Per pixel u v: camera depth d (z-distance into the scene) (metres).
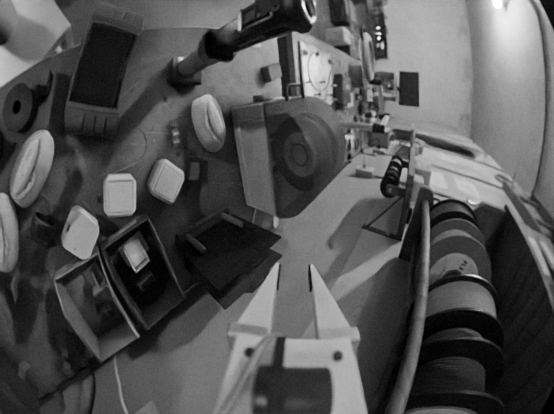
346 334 0.115
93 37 0.178
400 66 2.701
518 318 0.108
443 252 0.279
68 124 0.192
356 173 1.124
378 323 0.386
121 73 0.248
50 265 0.207
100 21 0.175
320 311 0.141
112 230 0.326
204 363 0.362
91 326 0.284
